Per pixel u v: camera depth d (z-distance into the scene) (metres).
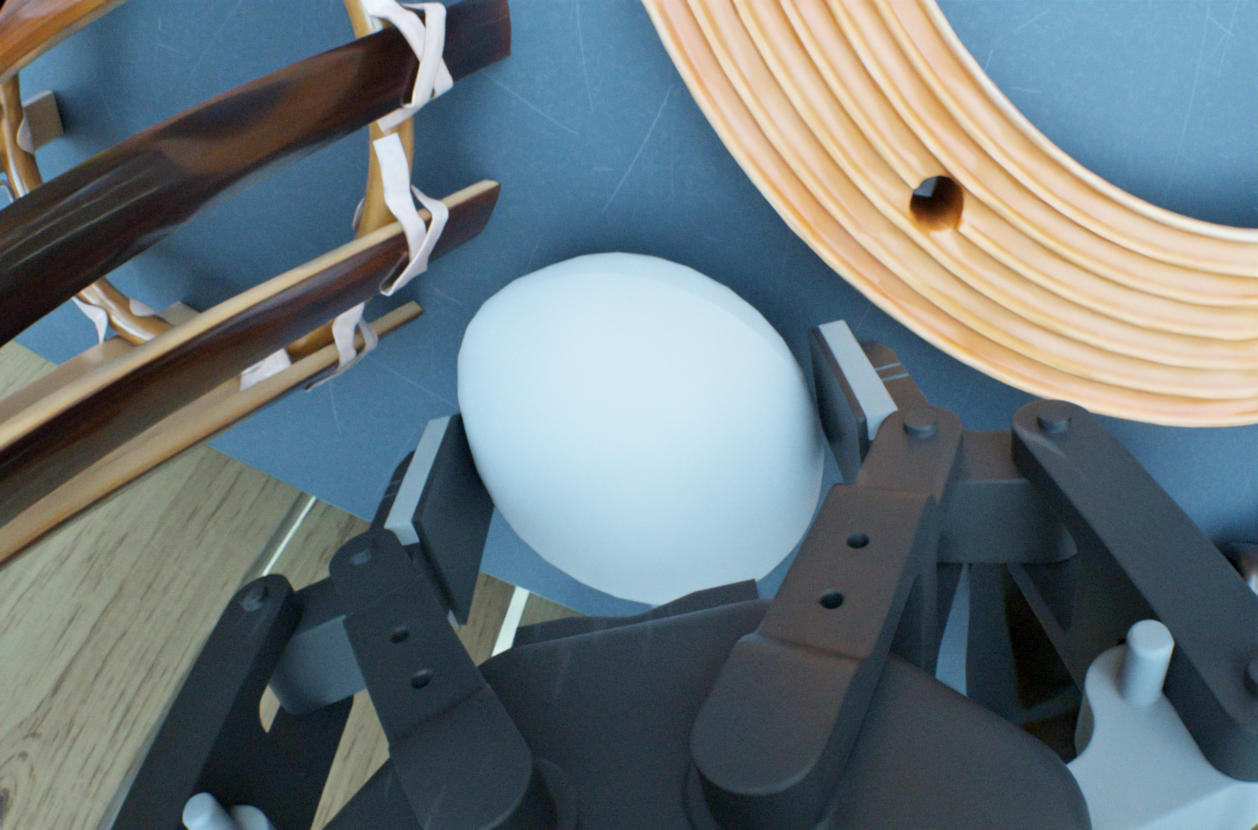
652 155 0.156
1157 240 0.127
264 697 0.245
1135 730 0.065
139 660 0.232
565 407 0.125
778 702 0.064
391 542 0.114
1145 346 0.139
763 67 0.124
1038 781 0.059
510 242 0.172
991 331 0.143
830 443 0.146
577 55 0.146
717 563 0.135
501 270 0.177
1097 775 0.063
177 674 0.236
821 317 0.170
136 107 0.165
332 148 0.165
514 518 0.140
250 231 0.181
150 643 0.239
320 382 0.162
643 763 0.072
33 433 0.076
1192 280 0.129
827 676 0.065
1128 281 0.131
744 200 0.158
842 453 0.133
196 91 0.161
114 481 0.105
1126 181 0.139
